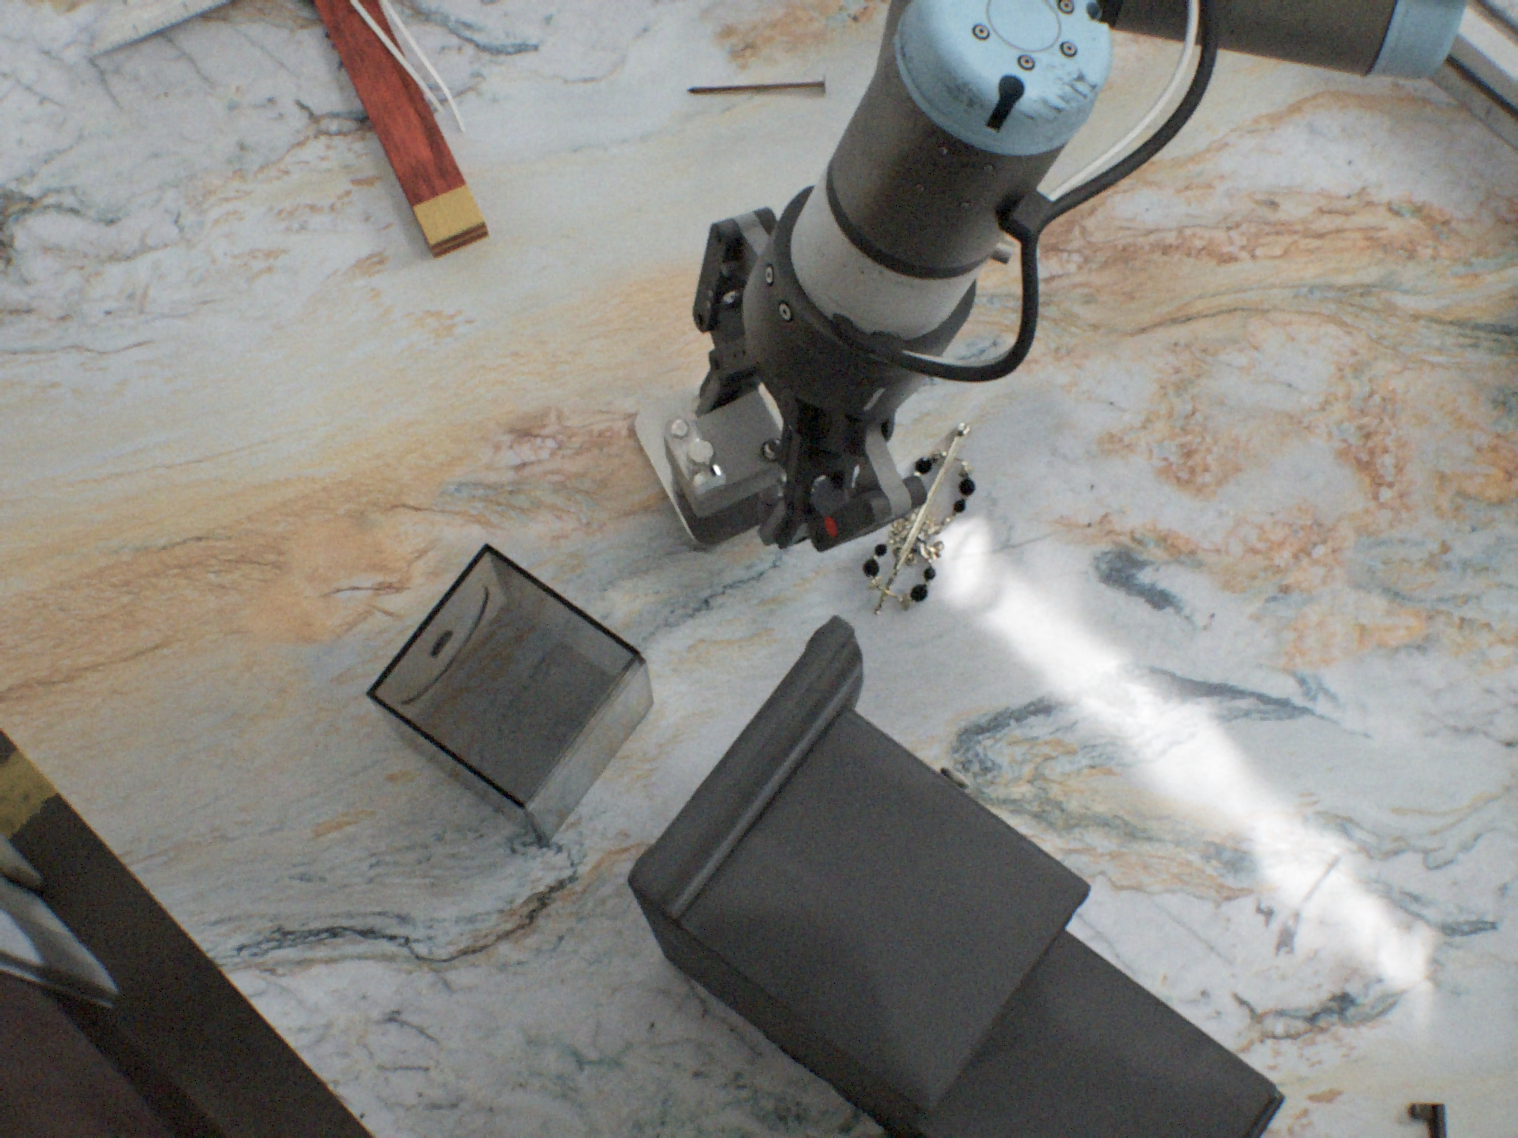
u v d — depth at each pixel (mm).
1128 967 879
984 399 950
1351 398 951
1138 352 957
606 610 922
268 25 1004
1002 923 672
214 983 1673
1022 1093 751
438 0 1008
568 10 1007
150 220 975
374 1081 865
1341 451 944
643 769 902
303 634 919
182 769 902
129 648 917
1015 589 925
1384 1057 868
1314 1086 865
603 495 937
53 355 956
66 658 916
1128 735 907
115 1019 1638
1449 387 953
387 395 951
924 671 915
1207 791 900
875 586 911
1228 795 899
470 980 877
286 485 938
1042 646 918
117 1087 1424
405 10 1007
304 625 920
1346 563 929
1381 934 883
